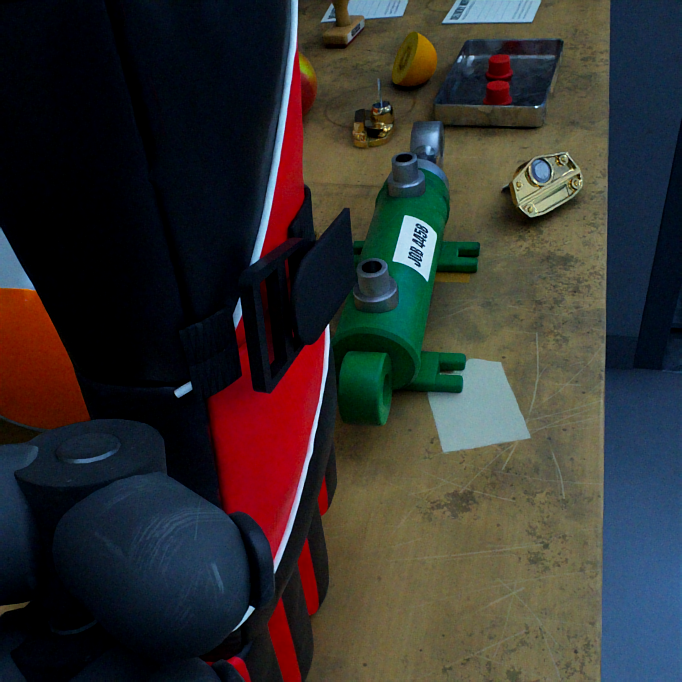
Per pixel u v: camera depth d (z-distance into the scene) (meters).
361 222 0.559
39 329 0.319
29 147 0.131
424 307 0.409
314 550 0.297
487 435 0.390
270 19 0.153
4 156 0.133
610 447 1.411
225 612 0.080
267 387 0.174
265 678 0.241
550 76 0.650
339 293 0.204
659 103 1.138
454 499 0.363
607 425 1.451
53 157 0.131
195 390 0.168
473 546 0.343
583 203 0.535
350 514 0.365
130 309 0.153
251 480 0.193
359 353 0.373
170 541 0.080
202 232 0.150
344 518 0.364
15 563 0.089
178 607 0.077
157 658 0.081
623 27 1.073
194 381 0.167
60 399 0.342
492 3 0.857
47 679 0.092
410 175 0.457
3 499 0.089
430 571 0.336
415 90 0.718
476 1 0.870
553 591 0.321
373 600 0.330
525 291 0.472
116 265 0.147
